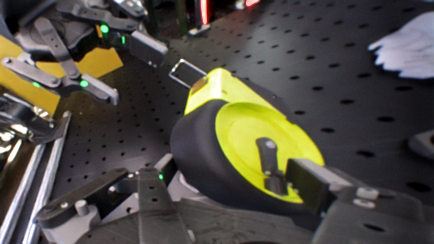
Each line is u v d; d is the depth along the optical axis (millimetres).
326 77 240
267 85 279
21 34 125
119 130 399
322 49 274
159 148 301
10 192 1642
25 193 398
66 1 117
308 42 298
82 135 461
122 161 323
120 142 372
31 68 121
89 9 119
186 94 364
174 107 355
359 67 227
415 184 145
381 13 266
